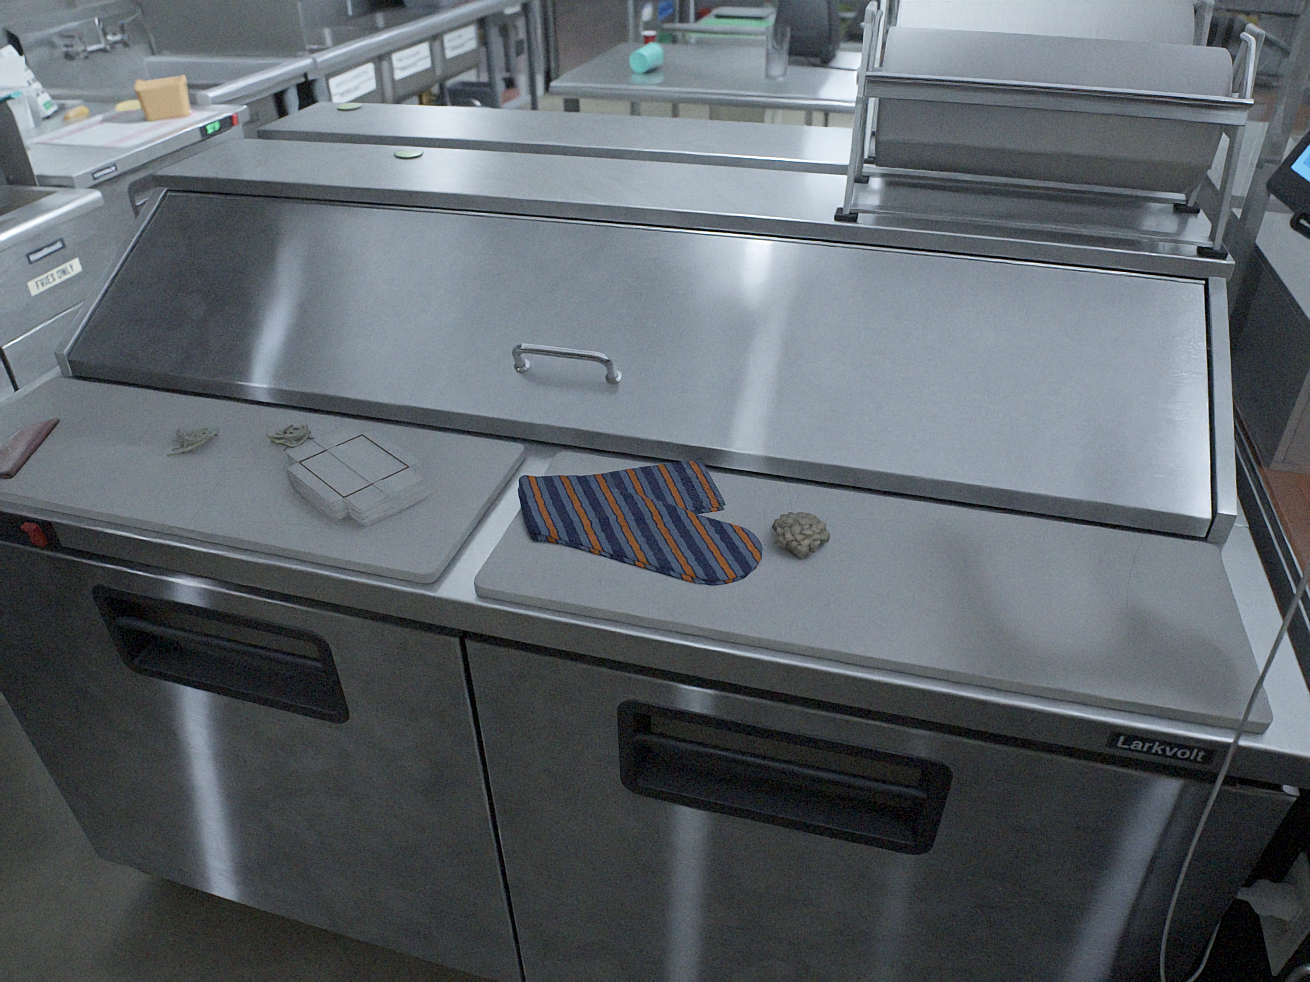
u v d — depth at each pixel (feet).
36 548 3.521
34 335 6.655
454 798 3.632
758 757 3.040
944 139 3.599
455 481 3.397
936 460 3.318
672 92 9.040
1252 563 3.026
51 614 3.732
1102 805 2.724
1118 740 2.520
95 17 9.298
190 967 5.019
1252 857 2.679
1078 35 3.967
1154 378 3.348
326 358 3.930
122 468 3.496
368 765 3.673
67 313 6.908
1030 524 3.147
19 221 6.444
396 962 5.059
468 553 3.124
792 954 3.601
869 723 2.798
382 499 3.176
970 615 2.785
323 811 3.976
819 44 9.904
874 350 3.568
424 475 3.409
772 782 3.238
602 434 3.570
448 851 3.869
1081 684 2.549
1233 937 3.309
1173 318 3.453
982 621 2.763
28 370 6.651
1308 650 2.730
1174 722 2.484
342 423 3.744
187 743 3.987
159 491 3.367
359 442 3.476
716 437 3.487
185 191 4.712
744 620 2.782
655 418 3.562
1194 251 3.540
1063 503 3.197
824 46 9.898
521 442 3.690
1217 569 2.938
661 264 3.911
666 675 2.959
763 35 12.074
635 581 2.933
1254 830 2.619
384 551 3.069
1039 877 2.973
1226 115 3.240
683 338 3.718
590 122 5.198
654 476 3.382
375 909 4.355
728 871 3.406
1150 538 3.075
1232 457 3.144
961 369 3.477
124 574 3.429
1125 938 3.029
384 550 3.073
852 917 3.361
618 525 3.139
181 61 10.591
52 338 6.812
